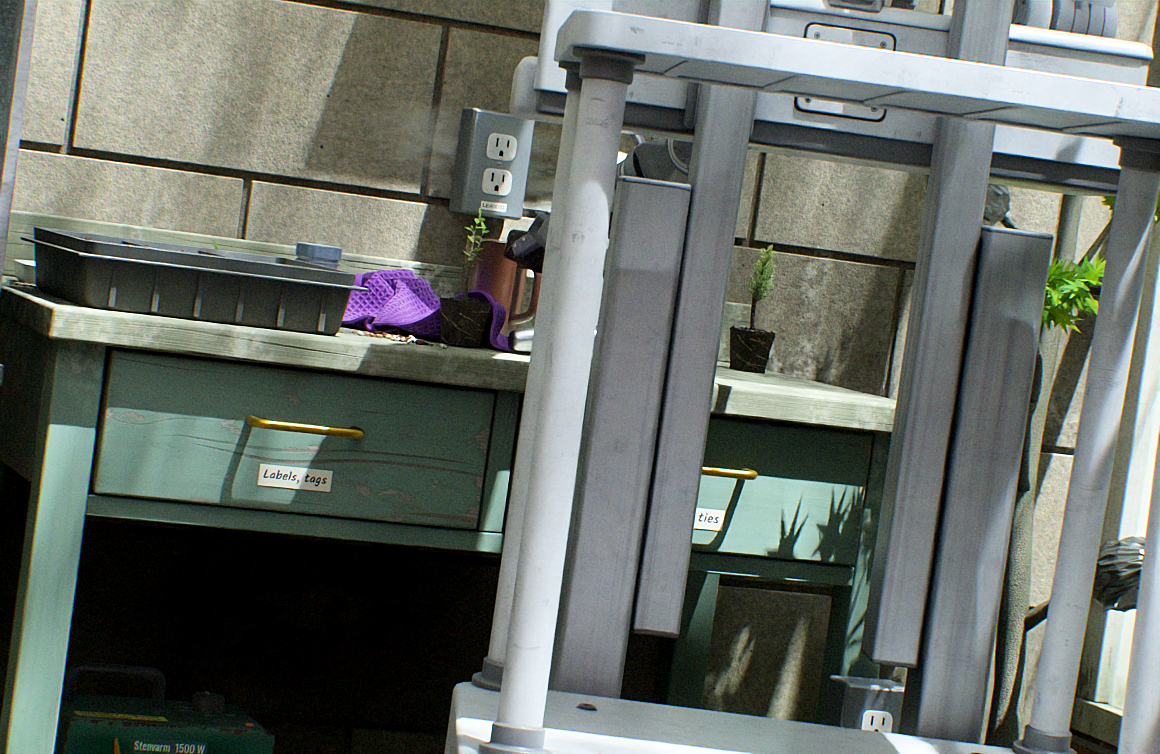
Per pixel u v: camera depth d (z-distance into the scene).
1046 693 2.428
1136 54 2.556
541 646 2.109
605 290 2.486
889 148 2.556
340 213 3.347
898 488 2.493
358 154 3.346
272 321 2.824
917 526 2.496
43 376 2.797
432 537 2.890
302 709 3.384
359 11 3.339
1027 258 2.475
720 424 2.975
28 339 2.888
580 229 2.117
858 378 3.587
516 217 3.364
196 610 3.330
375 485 2.857
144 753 2.950
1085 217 3.673
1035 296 2.477
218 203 3.298
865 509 3.048
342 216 3.348
